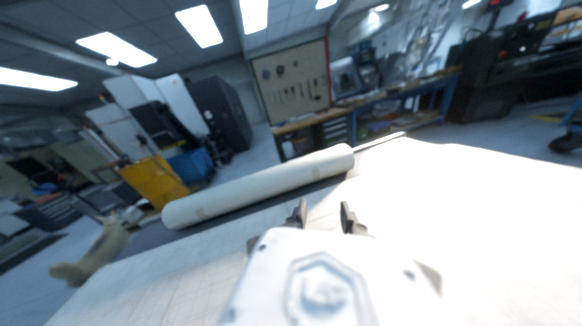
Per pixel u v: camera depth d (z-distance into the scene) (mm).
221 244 544
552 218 335
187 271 482
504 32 1664
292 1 5656
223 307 362
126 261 607
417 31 3164
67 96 6975
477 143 1744
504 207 384
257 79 2000
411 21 5650
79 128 7651
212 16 5006
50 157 6106
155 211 2274
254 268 75
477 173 502
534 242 307
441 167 576
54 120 8218
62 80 5766
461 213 401
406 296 56
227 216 736
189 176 2734
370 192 564
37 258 2271
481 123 2112
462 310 256
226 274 435
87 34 4208
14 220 3425
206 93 3574
